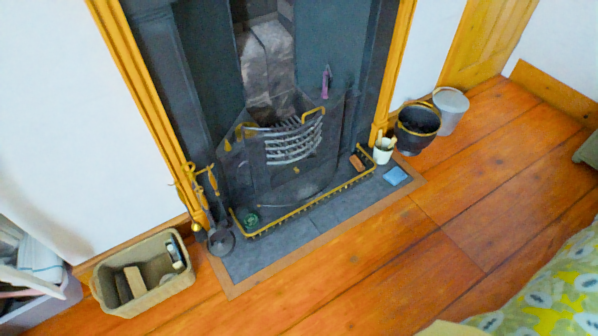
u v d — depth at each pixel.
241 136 1.354
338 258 1.495
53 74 0.815
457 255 1.491
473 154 1.855
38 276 1.211
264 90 1.504
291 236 1.565
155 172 1.218
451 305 1.358
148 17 0.825
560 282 0.742
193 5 0.967
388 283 1.420
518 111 2.067
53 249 1.200
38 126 0.880
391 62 1.461
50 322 1.340
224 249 1.513
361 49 1.399
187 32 0.976
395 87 1.697
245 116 1.460
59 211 1.102
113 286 1.389
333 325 1.321
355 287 1.413
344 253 1.509
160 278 1.441
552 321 0.665
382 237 1.554
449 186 1.724
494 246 1.514
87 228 1.222
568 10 1.798
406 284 1.416
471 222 1.593
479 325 0.775
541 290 0.756
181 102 1.054
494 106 2.098
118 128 1.016
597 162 1.691
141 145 1.105
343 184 1.657
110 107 0.956
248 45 1.363
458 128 1.982
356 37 1.358
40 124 0.879
